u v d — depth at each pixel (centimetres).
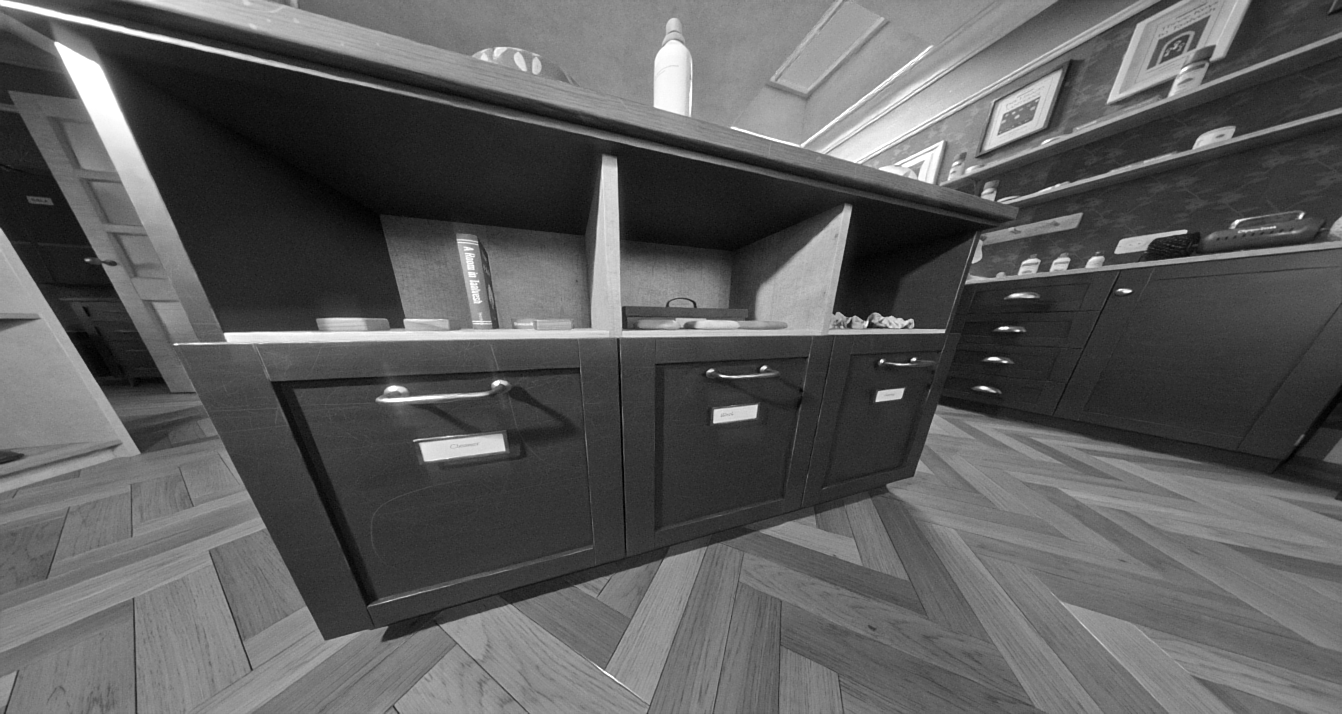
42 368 78.9
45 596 43.8
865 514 63.4
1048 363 114.8
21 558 50.9
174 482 75.2
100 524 59.5
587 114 25.7
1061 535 57.3
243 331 25.8
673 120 28.1
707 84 187.3
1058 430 114.5
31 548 53.1
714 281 70.7
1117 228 119.8
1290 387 76.1
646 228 53.5
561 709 31.2
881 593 44.8
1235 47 96.6
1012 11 139.1
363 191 38.9
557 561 40.4
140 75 20.7
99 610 41.7
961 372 140.1
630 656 36.2
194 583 46.1
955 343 58.4
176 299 157.2
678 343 37.0
